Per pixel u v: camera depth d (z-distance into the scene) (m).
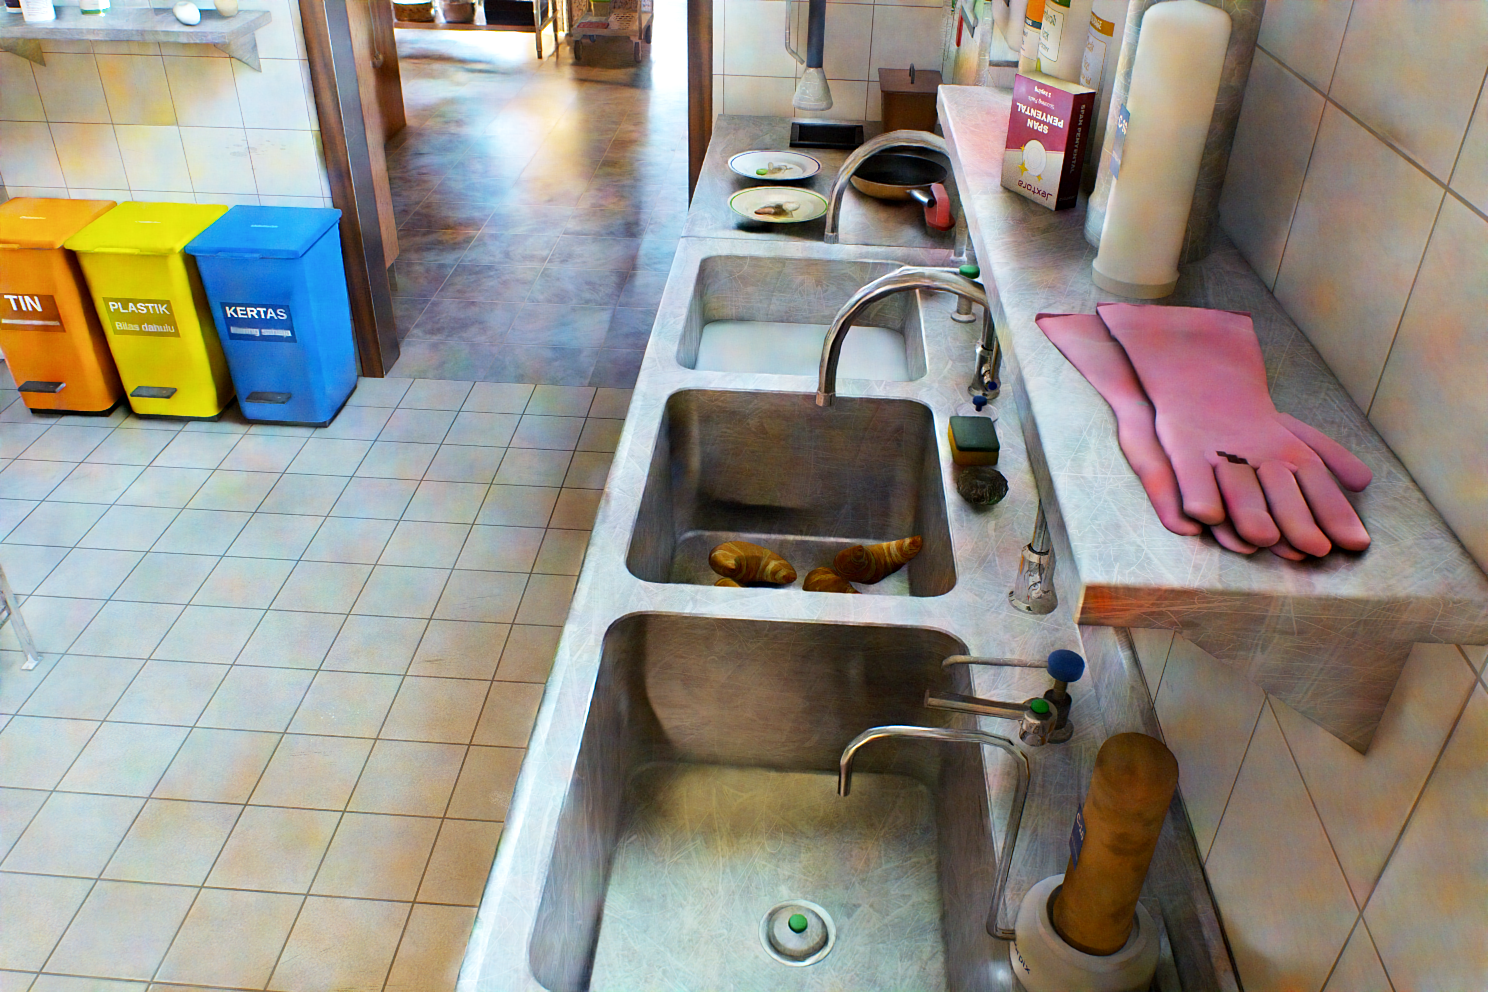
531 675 2.646
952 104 1.350
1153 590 0.597
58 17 3.074
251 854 2.206
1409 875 0.675
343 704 2.550
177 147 3.417
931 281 1.324
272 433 3.495
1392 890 0.693
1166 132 0.831
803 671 1.469
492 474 3.340
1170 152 0.837
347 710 2.535
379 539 3.063
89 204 3.422
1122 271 0.894
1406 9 0.728
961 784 1.352
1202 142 0.842
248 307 3.277
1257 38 0.891
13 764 2.372
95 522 3.088
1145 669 1.205
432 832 2.265
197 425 3.522
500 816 2.304
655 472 1.780
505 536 3.090
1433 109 0.691
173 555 2.978
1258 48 0.976
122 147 3.424
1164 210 0.861
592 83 6.955
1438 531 0.643
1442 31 0.684
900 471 1.978
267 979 1.988
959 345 2.075
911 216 2.615
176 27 2.995
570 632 1.393
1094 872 0.937
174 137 3.400
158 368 3.411
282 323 3.301
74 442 3.421
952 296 2.253
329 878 2.167
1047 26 1.171
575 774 1.229
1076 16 1.131
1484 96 0.638
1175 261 0.894
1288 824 0.843
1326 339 0.823
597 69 7.238
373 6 5.598
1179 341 0.803
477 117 6.303
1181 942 1.000
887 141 1.812
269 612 2.802
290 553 3.000
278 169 3.439
